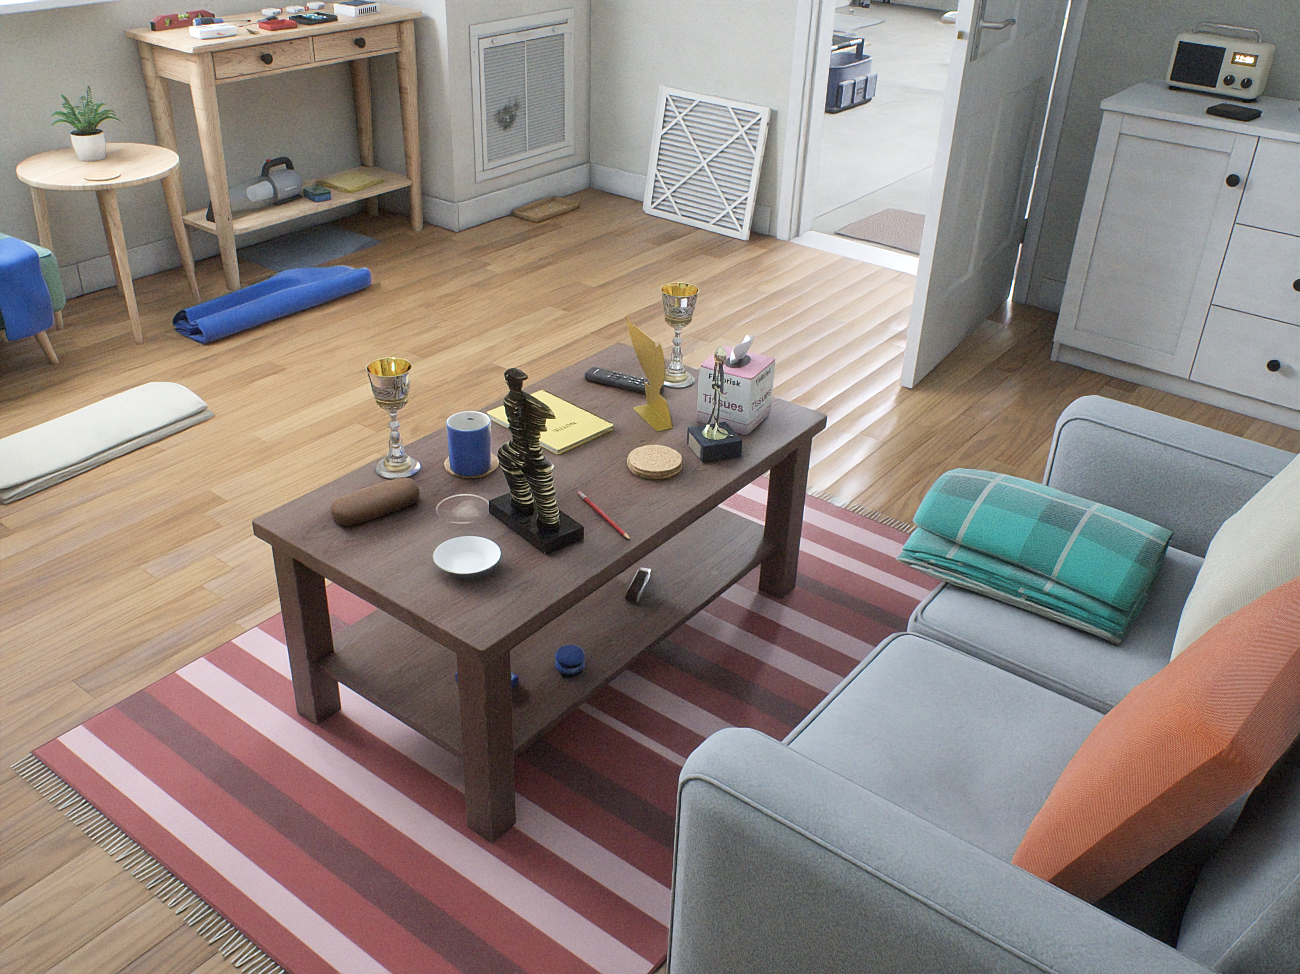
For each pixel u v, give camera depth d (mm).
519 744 2002
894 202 5131
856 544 2813
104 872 1931
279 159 4195
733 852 1331
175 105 4030
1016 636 1831
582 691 2123
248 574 2648
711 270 4361
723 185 4652
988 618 1864
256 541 2761
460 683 1861
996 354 3792
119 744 2172
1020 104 3611
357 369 3561
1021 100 3612
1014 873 1216
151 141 4005
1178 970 1119
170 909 1872
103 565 2662
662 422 2384
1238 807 1535
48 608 2522
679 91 4669
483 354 3678
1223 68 3358
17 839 1984
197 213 4123
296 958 1795
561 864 1964
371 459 3103
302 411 3320
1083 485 2164
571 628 2278
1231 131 3178
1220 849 1275
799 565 2731
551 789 2108
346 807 2057
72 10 3659
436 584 1892
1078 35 3708
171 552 2713
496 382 3513
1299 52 3376
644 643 2245
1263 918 1115
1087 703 1740
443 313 3945
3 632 2449
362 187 4411
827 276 4343
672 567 2463
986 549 1904
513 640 1807
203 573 2647
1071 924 1161
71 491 2925
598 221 4798
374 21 4097
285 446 3148
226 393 3401
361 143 4623
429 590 1878
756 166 4540
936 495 1983
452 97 4396
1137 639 1832
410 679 2137
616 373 2537
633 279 4260
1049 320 4047
